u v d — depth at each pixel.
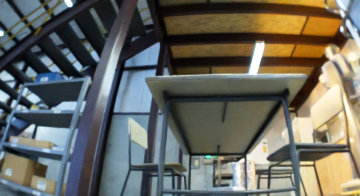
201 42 3.055
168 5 2.670
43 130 5.633
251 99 0.914
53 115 1.602
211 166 4.553
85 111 1.071
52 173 4.871
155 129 2.332
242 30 3.016
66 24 2.091
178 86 0.899
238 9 2.453
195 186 4.368
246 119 1.206
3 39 6.810
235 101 0.933
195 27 3.035
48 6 5.999
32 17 6.219
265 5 2.453
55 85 1.768
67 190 0.852
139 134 1.736
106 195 4.458
